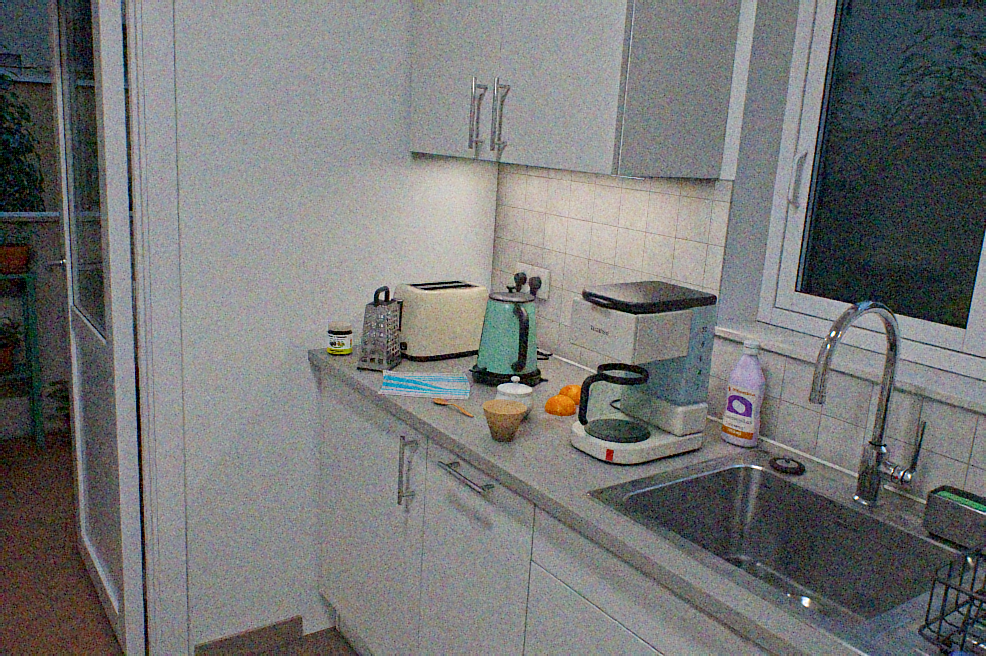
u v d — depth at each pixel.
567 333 2.401
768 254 2.003
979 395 1.528
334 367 2.231
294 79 2.191
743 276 1.985
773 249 1.991
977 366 1.634
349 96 2.286
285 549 2.484
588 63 1.765
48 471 3.612
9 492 3.398
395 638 2.159
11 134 8.572
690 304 1.661
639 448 1.674
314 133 2.253
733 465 1.710
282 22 2.141
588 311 1.684
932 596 1.130
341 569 2.403
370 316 2.230
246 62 2.113
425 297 2.281
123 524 2.303
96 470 2.624
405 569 2.083
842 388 1.710
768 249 2.002
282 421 2.387
